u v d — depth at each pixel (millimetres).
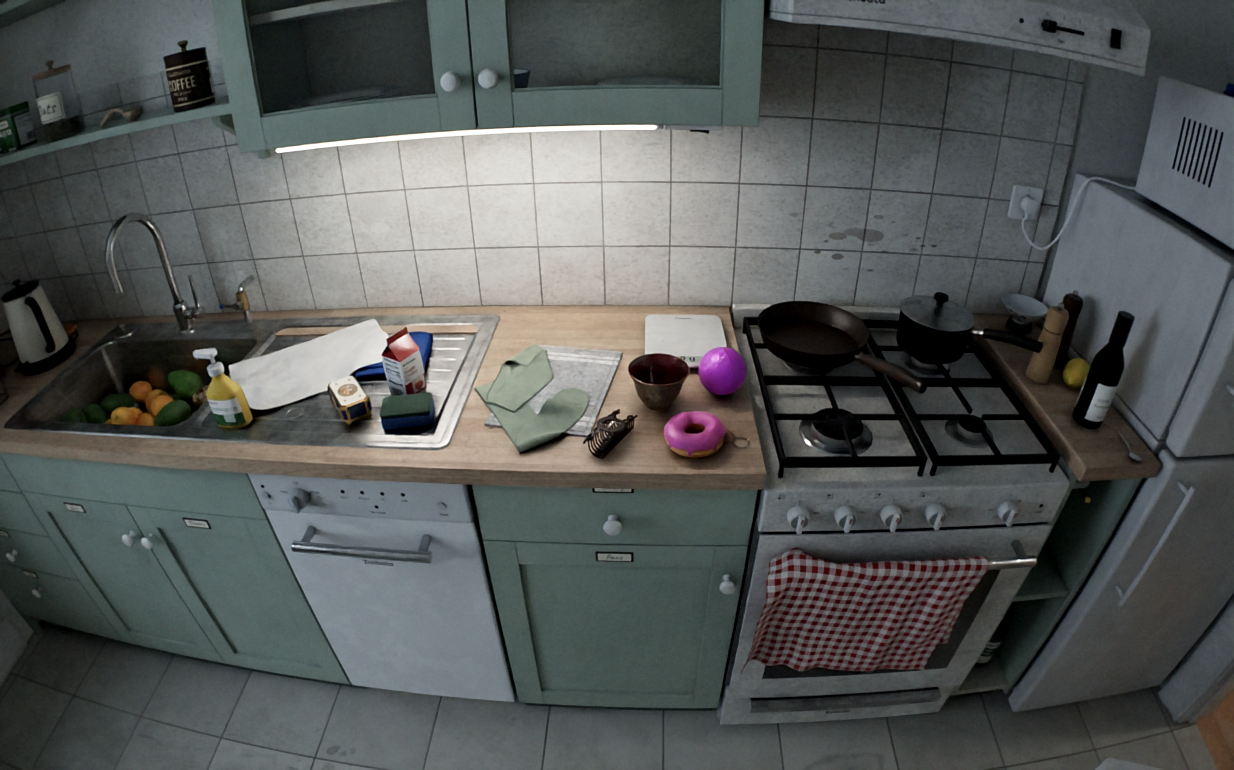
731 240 1438
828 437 1134
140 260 1532
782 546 1117
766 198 1378
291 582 1321
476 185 1400
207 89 1145
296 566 1279
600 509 1129
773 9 892
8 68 1222
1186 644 1282
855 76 1213
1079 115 1197
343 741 1505
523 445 1085
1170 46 1066
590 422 1150
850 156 1309
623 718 1579
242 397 1149
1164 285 977
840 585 1073
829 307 1427
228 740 1472
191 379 1439
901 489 1041
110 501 1238
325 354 1395
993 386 1243
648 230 1438
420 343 1379
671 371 1196
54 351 1405
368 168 1385
